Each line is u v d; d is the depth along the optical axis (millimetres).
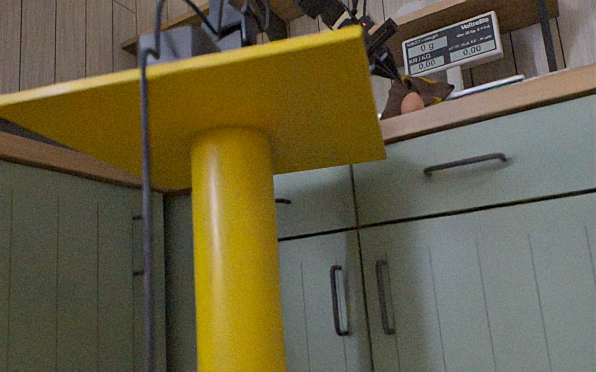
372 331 882
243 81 541
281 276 992
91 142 691
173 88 546
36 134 1005
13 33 1574
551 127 778
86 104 571
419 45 1371
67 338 889
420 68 1361
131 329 1014
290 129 695
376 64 1153
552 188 767
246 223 643
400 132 886
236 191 648
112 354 965
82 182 969
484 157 787
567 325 735
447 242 836
